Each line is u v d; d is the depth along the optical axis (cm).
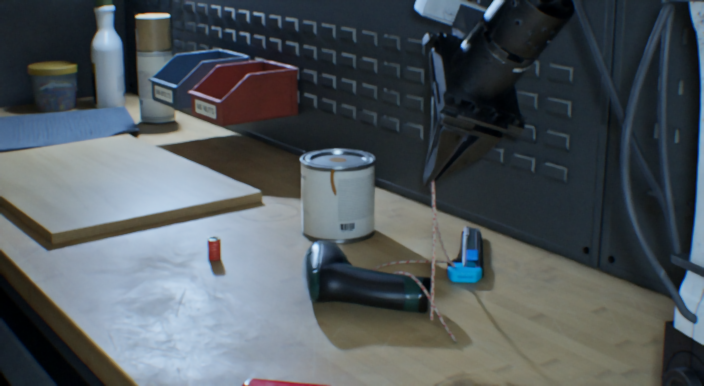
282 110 153.4
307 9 149.6
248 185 142.4
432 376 84.2
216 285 104.7
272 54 160.4
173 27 190.5
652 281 102.1
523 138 114.7
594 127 105.7
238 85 147.9
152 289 103.6
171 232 121.8
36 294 104.6
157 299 100.9
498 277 106.7
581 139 107.6
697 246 53.5
